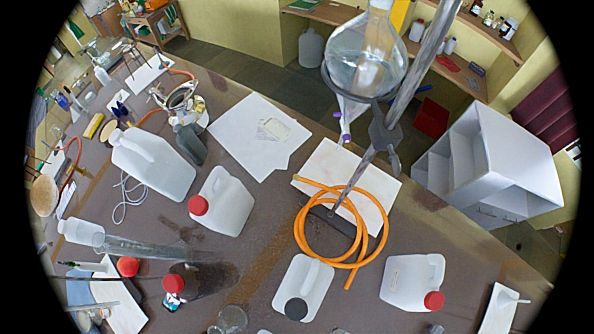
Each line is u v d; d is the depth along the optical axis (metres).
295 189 0.623
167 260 0.512
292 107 1.917
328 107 1.922
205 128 0.723
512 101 0.875
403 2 0.929
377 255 0.536
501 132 0.714
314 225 0.576
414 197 0.611
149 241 0.532
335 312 0.466
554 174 0.611
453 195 0.909
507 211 0.834
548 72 0.540
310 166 0.625
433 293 0.295
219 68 2.219
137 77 0.901
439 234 0.554
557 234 1.223
